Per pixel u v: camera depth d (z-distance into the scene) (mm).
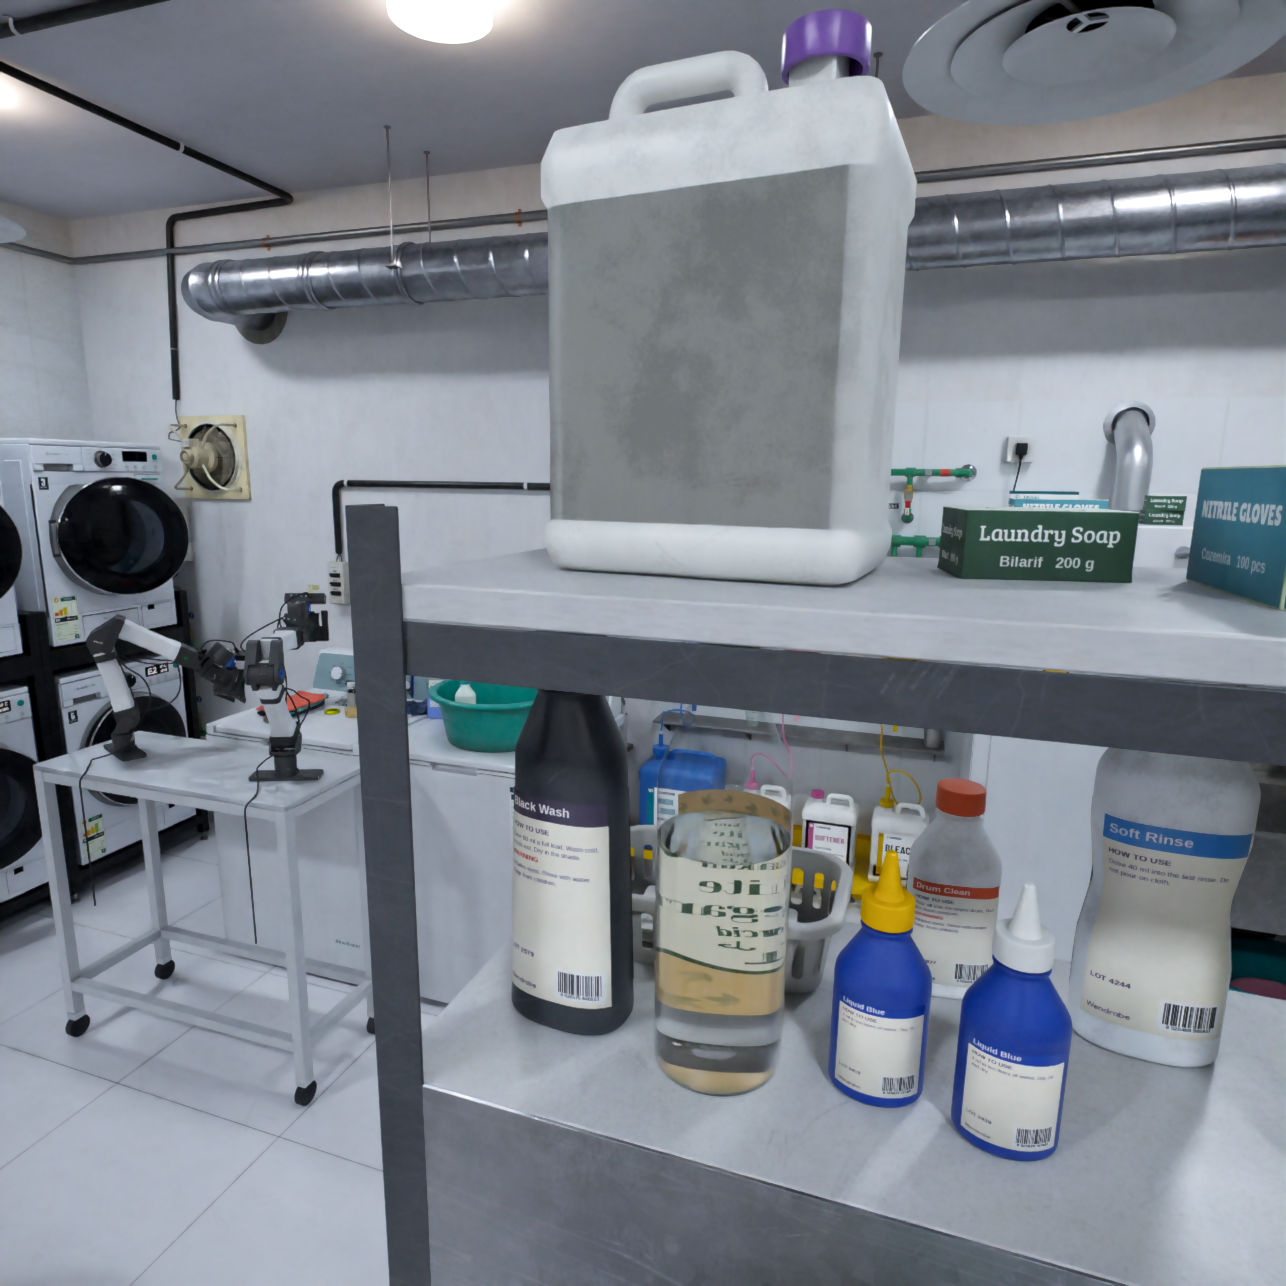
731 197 418
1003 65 1142
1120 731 337
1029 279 2751
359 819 2622
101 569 3469
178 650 2681
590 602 404
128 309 4013
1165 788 489
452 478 3597
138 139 3037
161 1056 2660
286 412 3819
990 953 573
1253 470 412
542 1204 480
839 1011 484
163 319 3955
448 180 3358
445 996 2899
